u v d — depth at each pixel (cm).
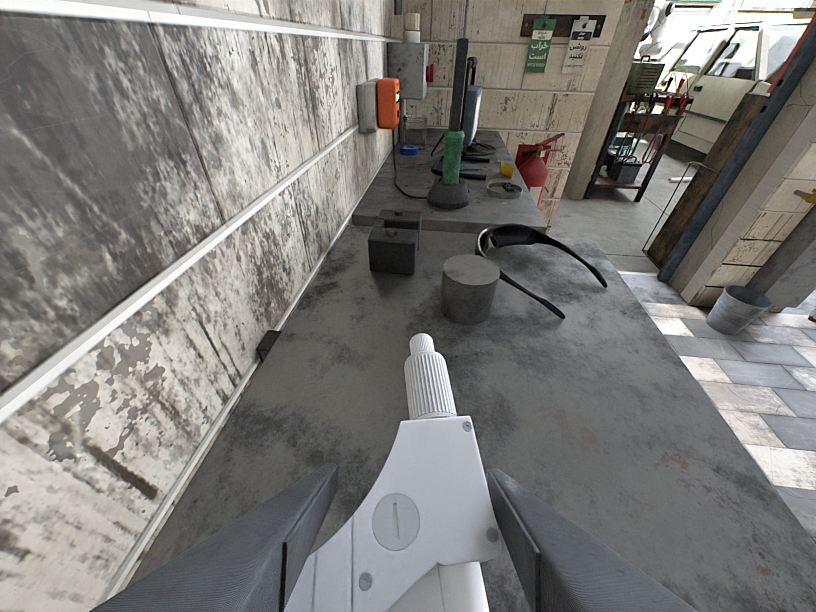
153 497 22.5
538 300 37.1
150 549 19.3
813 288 153.7
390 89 62.2
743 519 21.2
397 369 30.5
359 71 63.2
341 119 55.0
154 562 18.9
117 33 17.5
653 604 6.1
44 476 15.8
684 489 22.6
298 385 28.8
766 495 22.4
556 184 147.0
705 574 18.9
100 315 17.8
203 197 24.8
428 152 104.8
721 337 161.0
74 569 17.6
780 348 155.8
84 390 17.3
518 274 43.7
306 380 29.3
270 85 32.6
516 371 30.6
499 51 119.4
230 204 28.0
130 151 18.7
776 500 22.1
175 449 24.1
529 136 136.0
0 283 13.6
